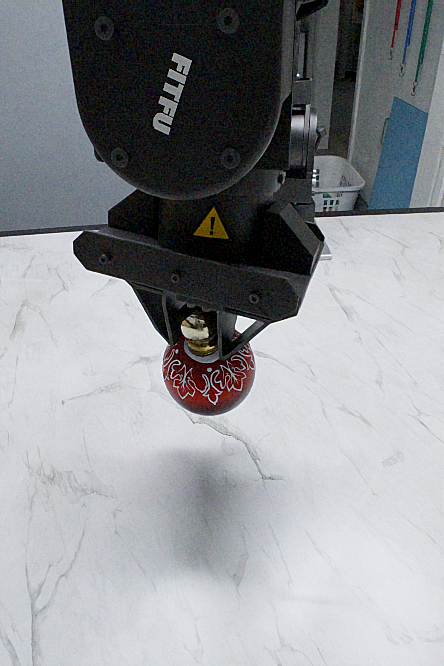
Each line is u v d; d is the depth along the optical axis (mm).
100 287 585
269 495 336
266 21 106
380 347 465
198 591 283
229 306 197
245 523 319
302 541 306
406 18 1790
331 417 394
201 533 314
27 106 1077
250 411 404
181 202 197
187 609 274
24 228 1280
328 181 2804
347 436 376
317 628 262
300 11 162
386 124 2115
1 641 261
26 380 449
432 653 247
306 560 295
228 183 129
